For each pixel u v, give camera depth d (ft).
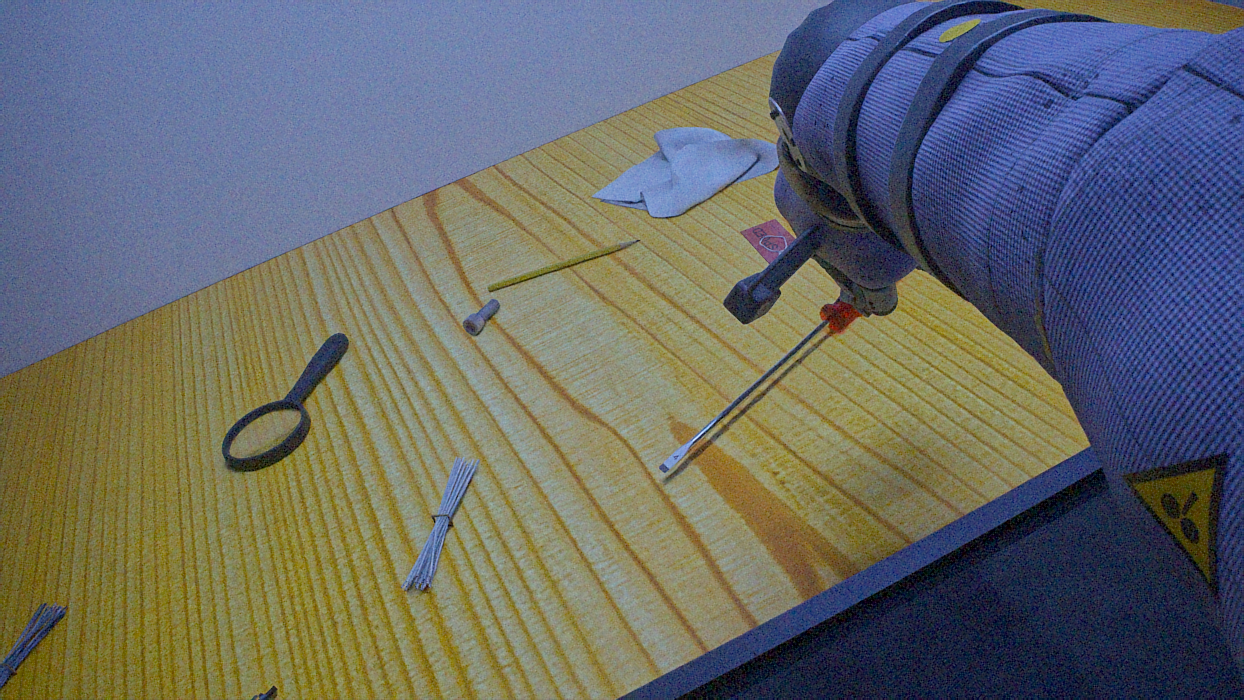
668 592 1.979
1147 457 0.425
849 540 1.963
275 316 3.530
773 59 4.320
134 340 3.709
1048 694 4.119
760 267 2.908
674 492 2.217
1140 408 0.426
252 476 2.721
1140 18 3.683
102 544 2.643
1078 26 0.651
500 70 3.976
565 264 3.217
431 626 2.073
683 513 2.154
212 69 3.562
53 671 2.260
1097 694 4.050
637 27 4.105
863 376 2.371
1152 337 0.422
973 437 2.102
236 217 3.854
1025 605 4.521
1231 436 0.377
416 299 3.334
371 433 2.739
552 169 3.948
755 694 4.537
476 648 1.990
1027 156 0.557
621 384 2.612
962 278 0.692
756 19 4.287
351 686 1.991
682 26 4.176
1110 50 0.554
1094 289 0.466
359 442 2.718
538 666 1.910
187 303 3.857
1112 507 4.838
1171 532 0.423
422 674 1.969
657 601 1.968
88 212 3.627
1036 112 0.581
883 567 1.911
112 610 2.394
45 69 3.341
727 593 1.936
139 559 2.541
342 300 3.485
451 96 3.952
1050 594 4.530
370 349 3.135
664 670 1.824
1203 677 3.963
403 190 4.063
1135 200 0.443
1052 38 0.647
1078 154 0.507
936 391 2.255
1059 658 4.244
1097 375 0.467
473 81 3.957
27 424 3.379
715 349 2.628
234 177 3.778
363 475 2.586
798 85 1.130
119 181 3.619
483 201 3.870
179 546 2.542
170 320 3.767
